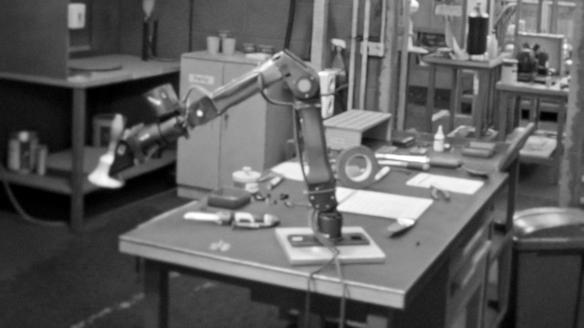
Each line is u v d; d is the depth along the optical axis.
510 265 3.579
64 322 3.435
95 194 5.331
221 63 5.275
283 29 5.633
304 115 1.983
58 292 3.740
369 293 1.810
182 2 5.684
